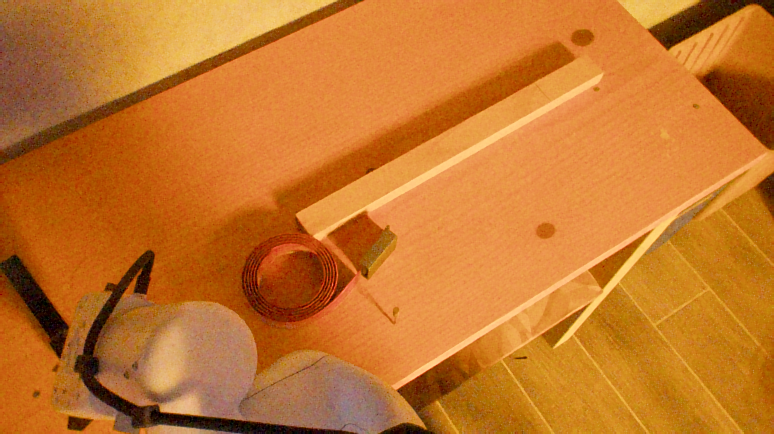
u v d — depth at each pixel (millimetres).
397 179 806
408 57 909
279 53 905
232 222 798
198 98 871
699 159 853
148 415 402
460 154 826
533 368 1590
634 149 857
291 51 907
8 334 734
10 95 786
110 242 783
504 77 899
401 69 900
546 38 929
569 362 1599
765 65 1653
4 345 729
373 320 752
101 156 831
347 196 795
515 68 906
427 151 824
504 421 1537
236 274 771
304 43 914
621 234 806
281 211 806
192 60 899
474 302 765
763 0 1932
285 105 870
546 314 1225
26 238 782
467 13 944
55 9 731
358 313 755
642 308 1661
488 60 910
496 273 780
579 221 812
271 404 457
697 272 1706
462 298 766
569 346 1615
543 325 1216
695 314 1658
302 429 396
